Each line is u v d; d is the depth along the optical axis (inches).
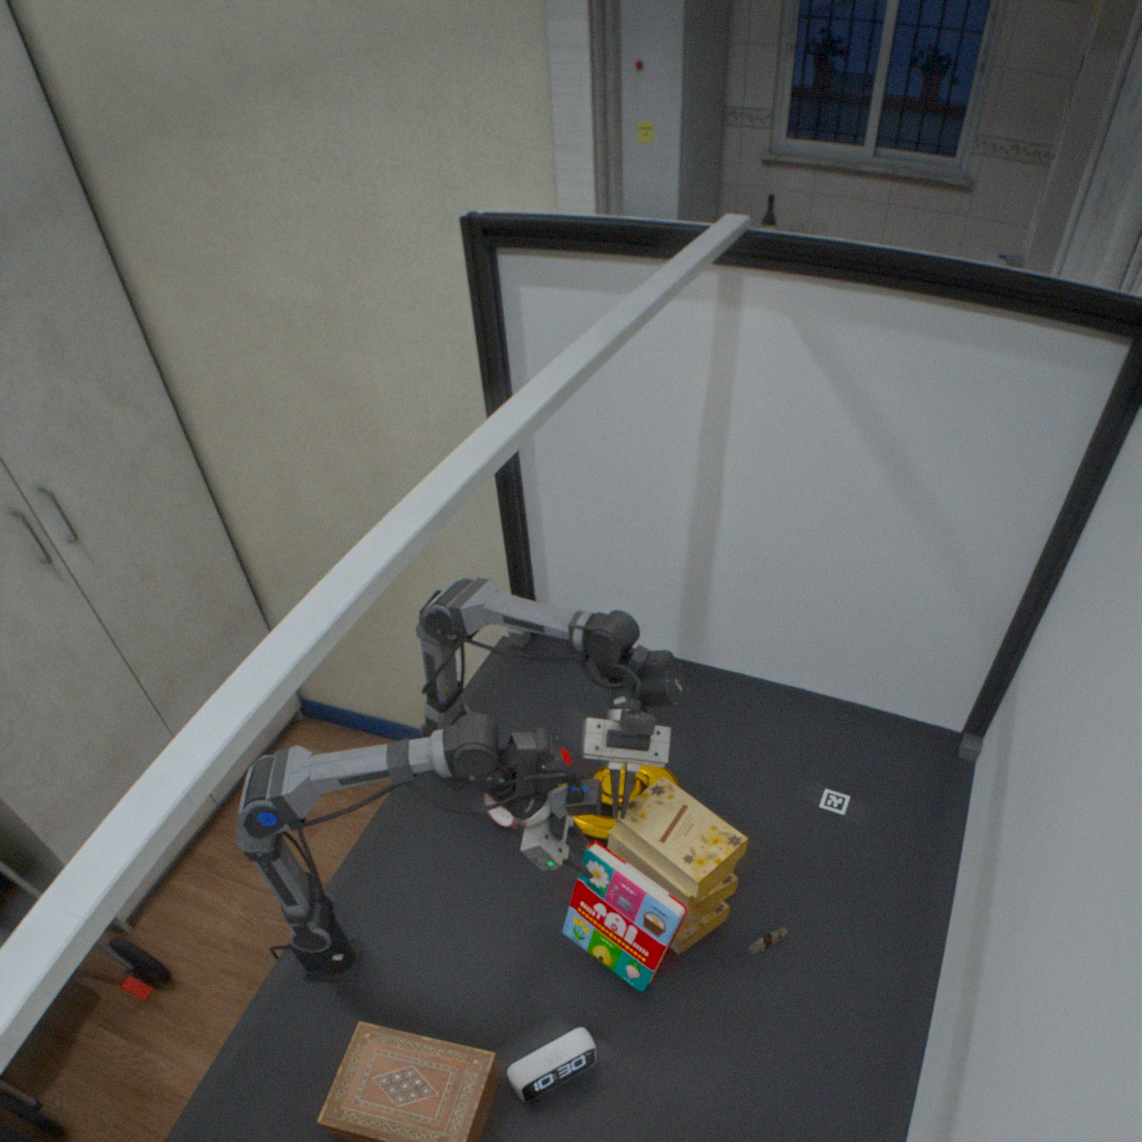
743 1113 44.45
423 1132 41.37
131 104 44.57
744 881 52.39
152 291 57.44
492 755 34.18
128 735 77.22
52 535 61.02
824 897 51.60
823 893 51.76
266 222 49.76
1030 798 38.83
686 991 48.41
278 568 82.28
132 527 68.18
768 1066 45.82
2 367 51.26
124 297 57.57
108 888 14.02
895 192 122.63
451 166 43.10
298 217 48.81
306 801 35.25
